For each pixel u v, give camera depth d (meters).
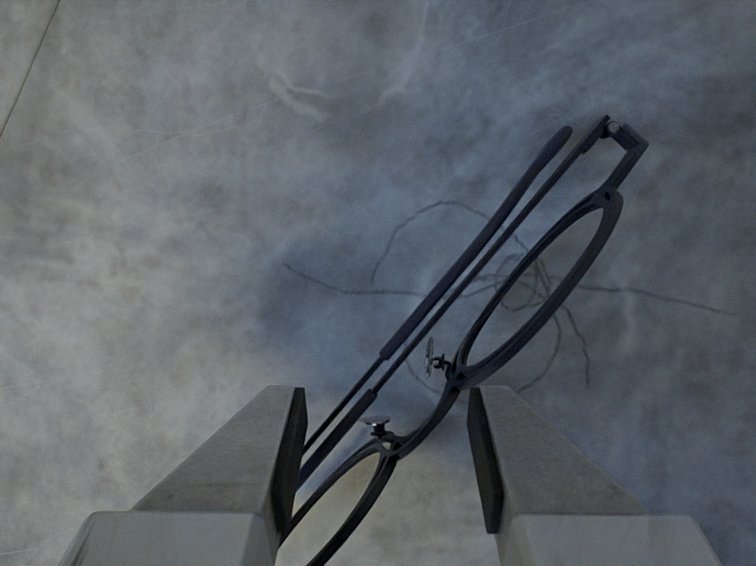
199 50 0.131
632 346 0.130
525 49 0.126
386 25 0.128
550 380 0.131
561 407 0.132
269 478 0.087
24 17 0.133
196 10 0.130
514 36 0.126
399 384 0.134
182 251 0.135
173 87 0.132
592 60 0.125
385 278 0.132
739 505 0.131
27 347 0.139
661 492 0.132
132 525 0.076
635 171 0.127
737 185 0.125
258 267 0.134
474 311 0.131
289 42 0.129
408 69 0.128
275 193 0.132
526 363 0.131
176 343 0.137
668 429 0.130
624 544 0.073
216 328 0.136
